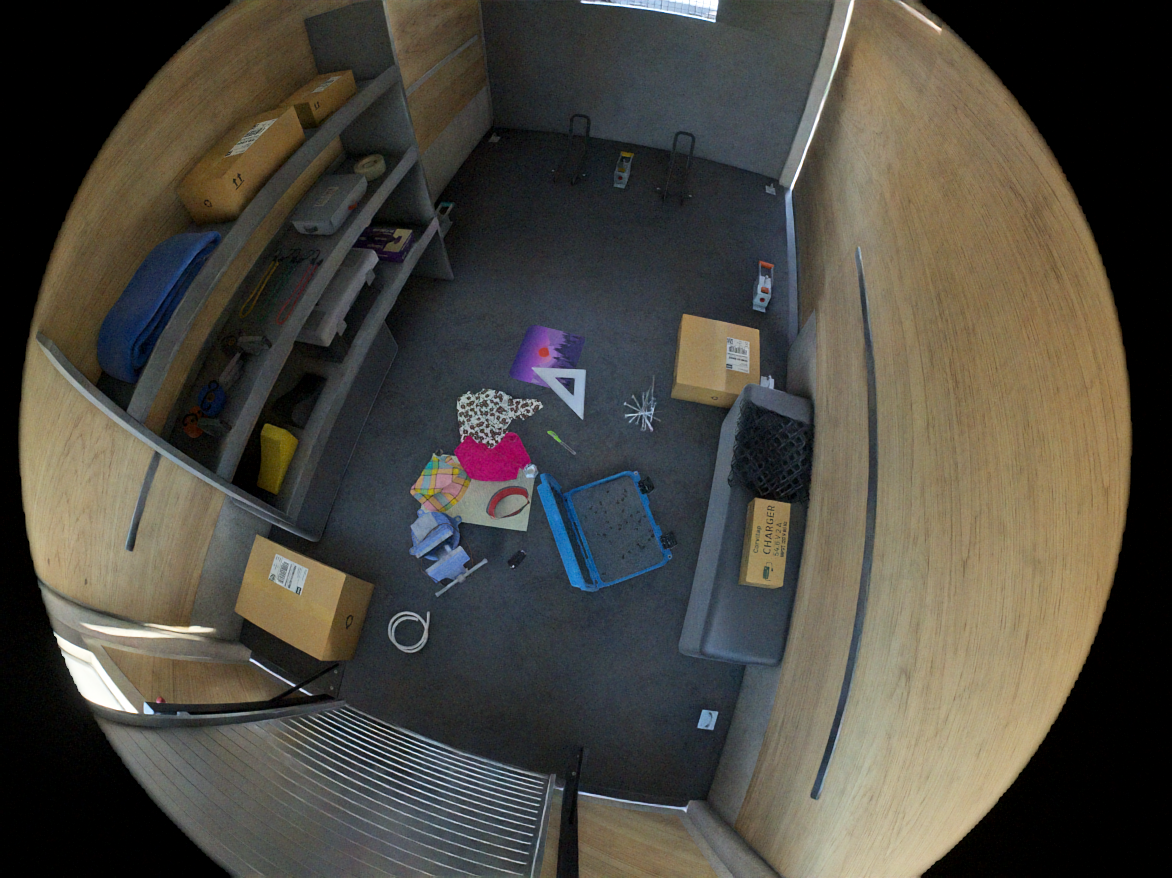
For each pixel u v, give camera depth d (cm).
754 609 129.2
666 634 158.4
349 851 51.3
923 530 74.2
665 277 217.7
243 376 113.2
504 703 148.8
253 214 86.3
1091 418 31.2
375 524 172.8
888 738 59.9
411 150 143.6
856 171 146.5
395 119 133.5
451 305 211.2
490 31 200.3
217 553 137.7
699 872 79.9
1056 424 40.4
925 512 75.1
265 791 57.2
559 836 93.0
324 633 132.6
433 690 149.7
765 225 235.3
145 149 60.0
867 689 74.5
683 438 186.6
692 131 242.0
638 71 212.3
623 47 199.0
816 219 197.9
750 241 229.5
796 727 96.8
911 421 87.6
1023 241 47.1
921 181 85.3
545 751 142.0
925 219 85.0
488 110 258.9
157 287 71.9
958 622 54.9
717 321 193.1
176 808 28.0
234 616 148.9
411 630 158.0
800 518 139.5
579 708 148.4
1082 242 27.1
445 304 211.5
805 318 200.1
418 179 160.3
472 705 148.1
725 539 138.4
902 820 41.8
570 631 159.1
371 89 107.0
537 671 153.5
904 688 62.6
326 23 91.4
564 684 151.8
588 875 74.8
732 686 150.3
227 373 107.6
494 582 165.5
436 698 148.6
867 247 121.9
